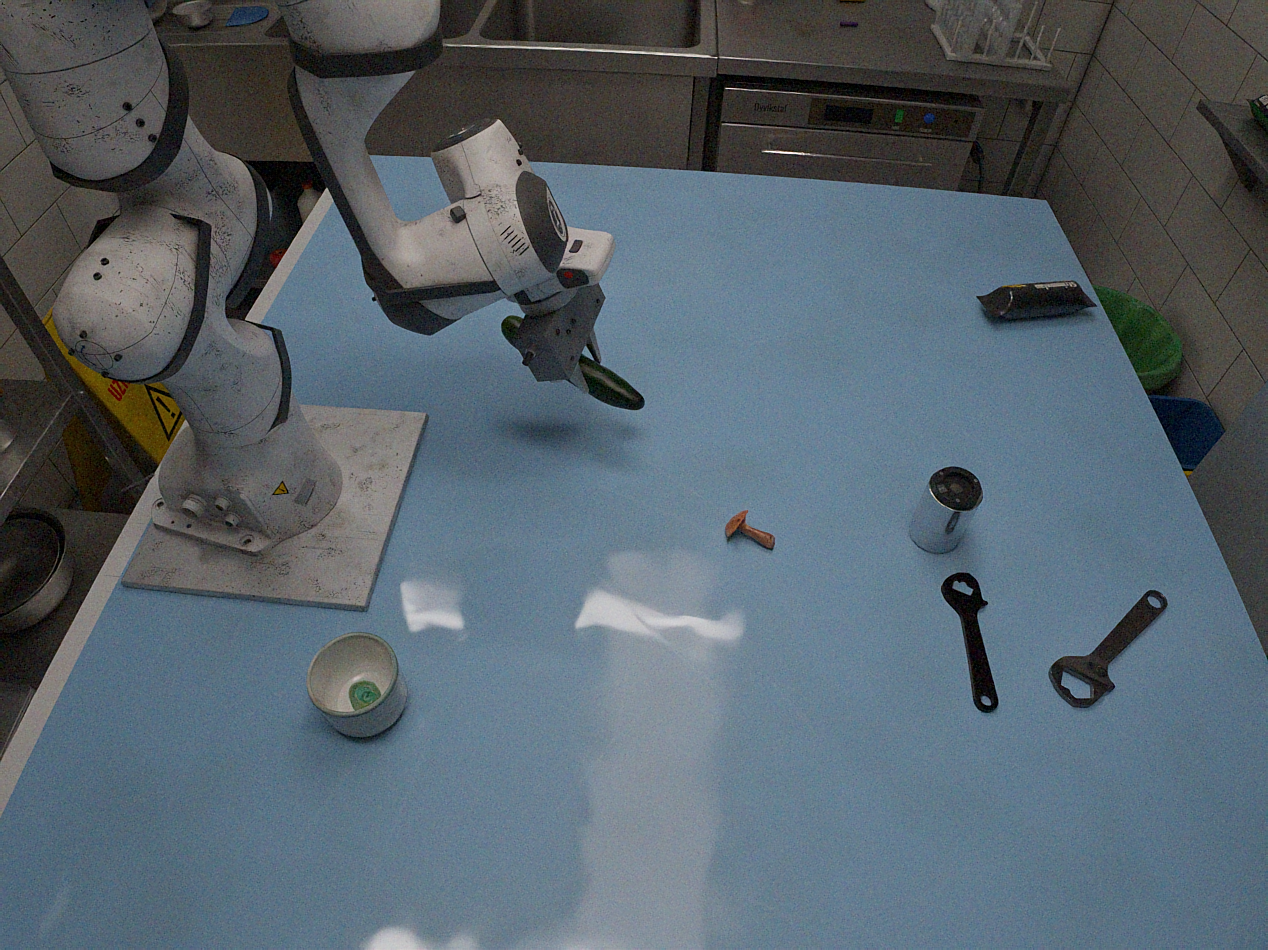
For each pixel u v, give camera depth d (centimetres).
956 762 74.2
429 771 72.5
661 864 67.8
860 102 173.3
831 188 142.1
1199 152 171.4
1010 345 114.9
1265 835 69.0
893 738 75.7
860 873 67.5
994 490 96.6
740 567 88.4
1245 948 62.5
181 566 84.8
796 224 133.8
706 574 87.7
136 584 83.2
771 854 68.5
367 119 57.4
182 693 76.3
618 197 137.7
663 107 178.3
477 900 65.3
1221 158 163.7
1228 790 72.0
